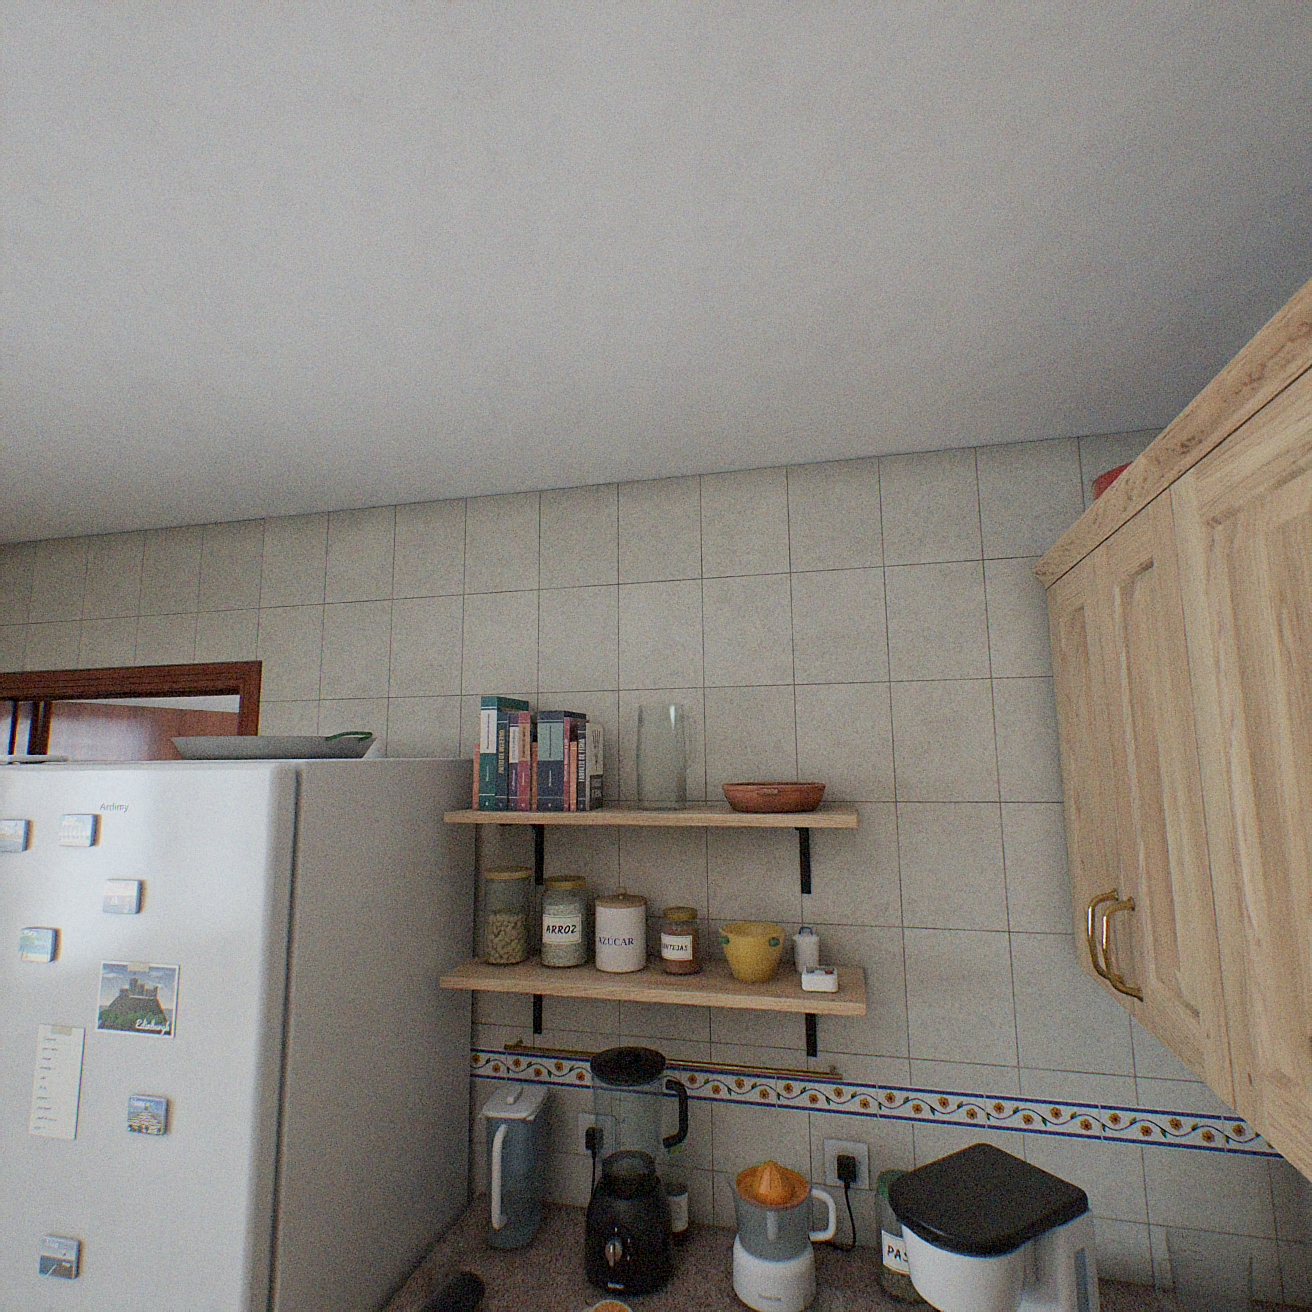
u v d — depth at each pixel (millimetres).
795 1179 1412
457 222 932
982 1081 1470
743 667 1689
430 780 1576
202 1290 1072
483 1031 1725
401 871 1461
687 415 1467
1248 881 802
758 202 903
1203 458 850
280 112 771
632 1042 1641
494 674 1833
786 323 1157
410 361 1257
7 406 1401
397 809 1457
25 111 766
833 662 1642
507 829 1774
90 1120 1153
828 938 1572
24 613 2225
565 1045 1675
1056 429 1548
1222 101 769
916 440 1596
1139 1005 1119
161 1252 1095
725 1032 1597
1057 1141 1427
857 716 1616
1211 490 834
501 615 1849
